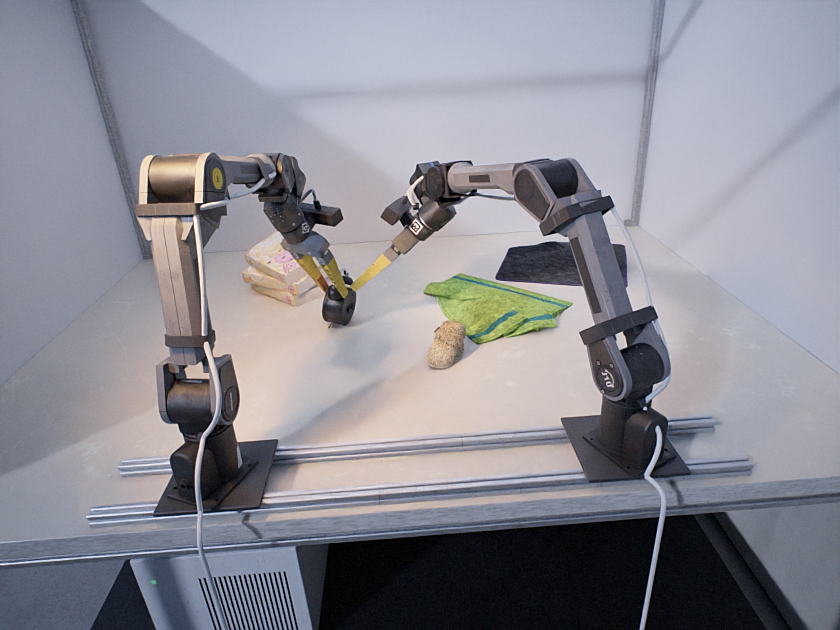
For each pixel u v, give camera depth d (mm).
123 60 1506
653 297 1295
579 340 1133
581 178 789
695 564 1378
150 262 1695
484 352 1110
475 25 1515
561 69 1574
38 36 1285
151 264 1678
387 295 1384
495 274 1469
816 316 1023
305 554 1193
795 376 980
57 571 1743
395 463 832
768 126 1118
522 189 795
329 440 888
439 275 1483
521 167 787
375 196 1701
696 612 1265
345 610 1315
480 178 913
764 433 849
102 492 809
